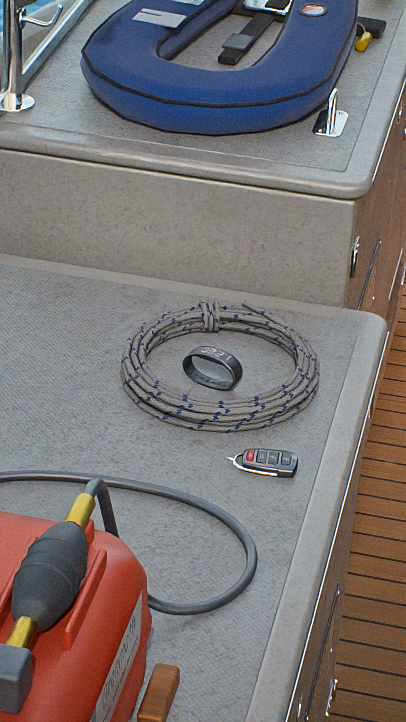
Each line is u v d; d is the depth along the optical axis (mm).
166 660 1572
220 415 1873
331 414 1925
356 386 1980
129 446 1853
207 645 1592
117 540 1459
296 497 1791
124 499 1773
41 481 1791
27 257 2199
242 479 1813
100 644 1350
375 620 2770
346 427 1909
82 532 1393
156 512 1757
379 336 2078
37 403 1912
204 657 1578
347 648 2710
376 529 2971
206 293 2141
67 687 1301
